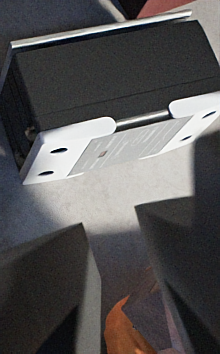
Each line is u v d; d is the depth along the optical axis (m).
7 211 0.288
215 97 0.275
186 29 0.281
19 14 0.314
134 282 0.294
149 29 0.277
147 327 0.224
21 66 0.258
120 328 0.261
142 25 0.281
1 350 0.062
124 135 0.268
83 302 0.094
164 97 0.269
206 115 0.288
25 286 0.072
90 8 0.325
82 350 0.088
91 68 0.265
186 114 0.269
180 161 0.315
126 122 0.264
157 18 0.281
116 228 0.299
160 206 0.085
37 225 0.290
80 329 0.089
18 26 0.313
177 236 0.060
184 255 0.059
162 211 0.075
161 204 0.088
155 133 0.279
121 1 0.328
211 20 0.340
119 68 0.268
